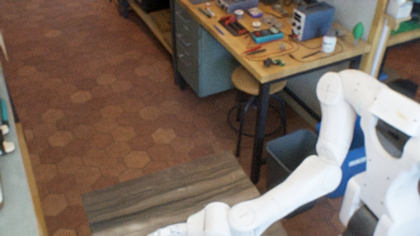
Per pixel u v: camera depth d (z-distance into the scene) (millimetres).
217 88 2972
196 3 2644
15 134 1570
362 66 2362
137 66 3589
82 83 3401
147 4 3852
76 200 2488
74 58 3697
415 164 1027
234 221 1177
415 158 1014
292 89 3061
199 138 2892
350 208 1369
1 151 1467
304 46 2238
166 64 3608
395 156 1101
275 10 2549
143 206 1541
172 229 1228
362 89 1161
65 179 2615
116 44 3876
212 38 2707
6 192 1357
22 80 3439
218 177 1647
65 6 4487
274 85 2495
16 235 1233
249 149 2807
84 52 3768
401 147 1083
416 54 3704
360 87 1168
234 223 1174
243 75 2581
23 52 3774
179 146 2834
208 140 2876
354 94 1178
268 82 2106
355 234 1385
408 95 2867
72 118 3065
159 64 3609
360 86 1169
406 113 989
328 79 1257
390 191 1171
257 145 2357
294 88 3035
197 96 3262
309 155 2396
